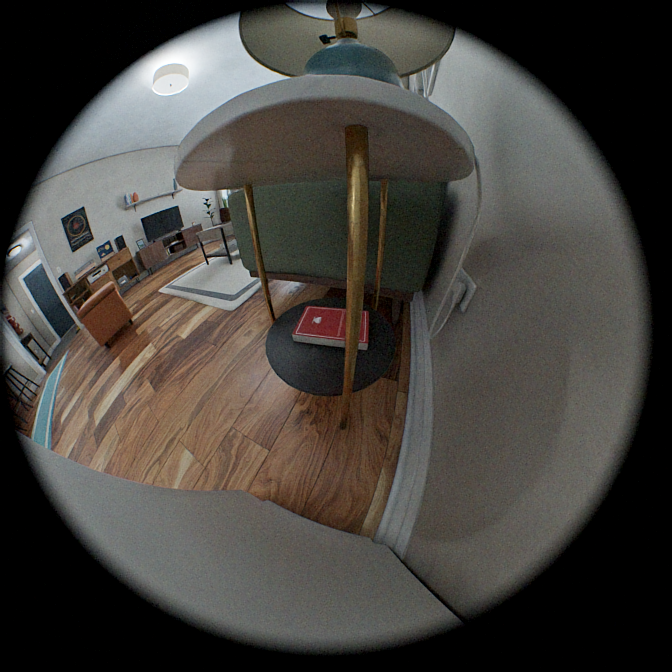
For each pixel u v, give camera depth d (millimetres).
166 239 2401
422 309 641
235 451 357
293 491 289
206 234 1379
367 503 260
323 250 580
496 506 50
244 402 479
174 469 270
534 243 86
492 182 138
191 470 285
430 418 308
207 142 52
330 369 359
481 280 225
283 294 980
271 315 488
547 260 70
